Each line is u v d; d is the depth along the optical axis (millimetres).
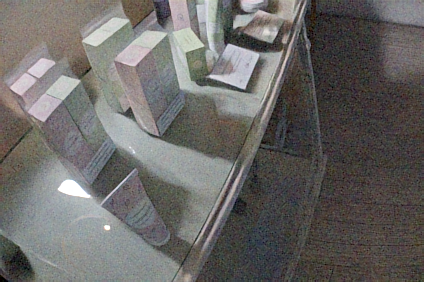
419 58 1729
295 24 646
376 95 1529
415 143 1182
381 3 2114
